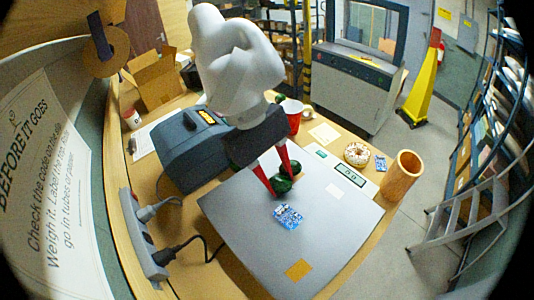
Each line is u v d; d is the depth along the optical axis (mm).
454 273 502
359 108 1628
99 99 676
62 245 111
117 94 990
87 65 360
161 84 881
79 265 120
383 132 1801
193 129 495
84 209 227
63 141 247
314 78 1906
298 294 262
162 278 251
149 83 829
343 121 2001
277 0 3934
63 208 162
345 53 1482
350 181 456
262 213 407
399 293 662
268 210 411
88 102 508
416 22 1886
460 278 378
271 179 415
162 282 260
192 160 467
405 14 911
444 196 1077
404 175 348
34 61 143
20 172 79
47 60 210
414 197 1191
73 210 189
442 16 1319
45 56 196
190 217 472
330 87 1796
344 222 360
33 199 93
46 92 202
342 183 433
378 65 1281
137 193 539
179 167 449
